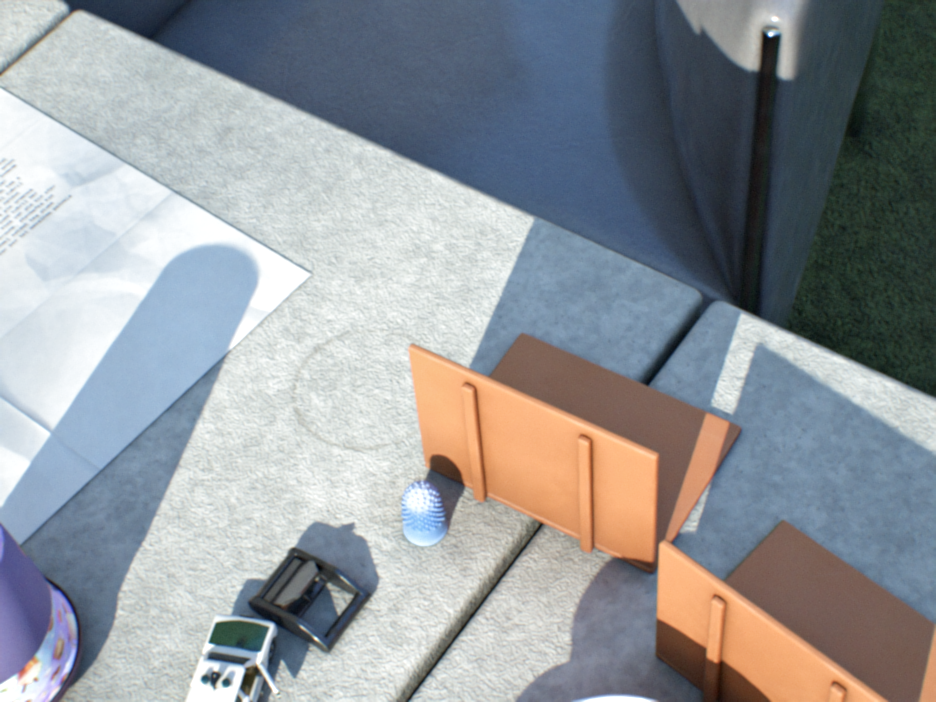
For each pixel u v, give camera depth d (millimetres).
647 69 1495
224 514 826
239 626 770
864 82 2011
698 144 1305
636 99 1473
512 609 785
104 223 944
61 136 987
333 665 774
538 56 1486
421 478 831
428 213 934
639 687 757
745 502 811
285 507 826
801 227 1427
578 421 734
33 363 888
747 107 1219
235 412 862
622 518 769
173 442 854
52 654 755
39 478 844
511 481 799
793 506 808
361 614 788
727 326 875
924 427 830
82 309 908
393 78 1487
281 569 793
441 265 912
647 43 1513
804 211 1419
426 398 786
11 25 1049
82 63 1025
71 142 984
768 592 777
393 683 767
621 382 853
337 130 977
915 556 788
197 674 750
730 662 715
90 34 1040
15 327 903
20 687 743
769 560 787
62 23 1049
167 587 804
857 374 851
